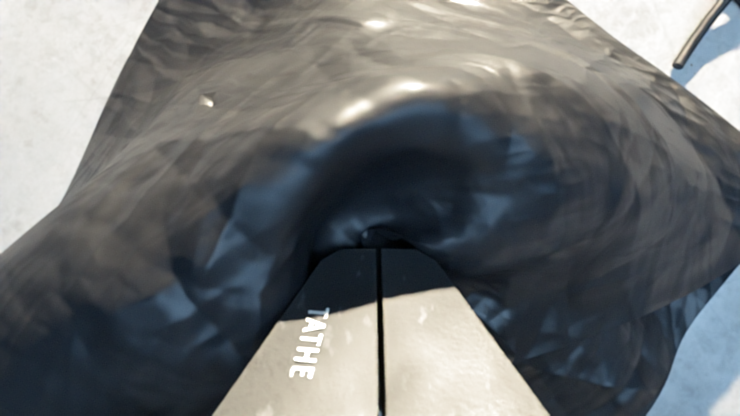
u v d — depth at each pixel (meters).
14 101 0.229
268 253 0.106
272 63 0.169
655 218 0.159
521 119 0.117
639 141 0.148
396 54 0.151
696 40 0.223
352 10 0.189
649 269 0.177
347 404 0.091
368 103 0.107
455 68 0.122
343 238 0.139
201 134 0.139
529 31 0.189
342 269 0.124
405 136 0.110
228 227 0.104
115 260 0.115
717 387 0.213
